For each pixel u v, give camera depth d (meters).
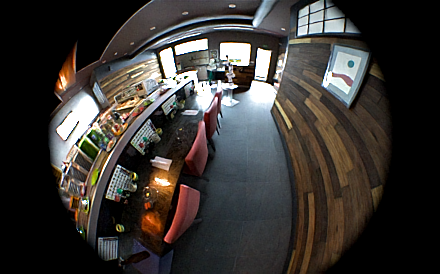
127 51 1.334
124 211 0.287
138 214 0.325
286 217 0.723
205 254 0.450
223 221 0.826
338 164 0.336
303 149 0.963
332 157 0.434
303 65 0.759
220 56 3.864
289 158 1.287
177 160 0.692
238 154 1.522
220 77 3.991
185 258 0.352
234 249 0.513
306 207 0.554
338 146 0.373
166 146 0.788
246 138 1.751
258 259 0.328
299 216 0.580
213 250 0.507
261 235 0.620
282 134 1.683
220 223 0.806
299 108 1.093
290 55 0.992
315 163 0.679
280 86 1.692
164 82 1.450
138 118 0.602
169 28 1.328
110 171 0.297
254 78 4.590
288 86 1.356
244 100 2.821
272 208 0.875
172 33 1.529
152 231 0.266
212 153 1.549
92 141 0.274
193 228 0.735
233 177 1.258
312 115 0.803
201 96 1.481
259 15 0.665
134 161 0.580
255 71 4.236
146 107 0.730
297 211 0.669
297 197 0.805
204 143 0.823
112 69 1.237
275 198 0.969
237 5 0.563
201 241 0.603
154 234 0.253
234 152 1.551
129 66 2.127
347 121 0.263
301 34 0.420
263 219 0.788
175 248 0.452
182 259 0.327
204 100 1.368
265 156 1.465
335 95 0.359
